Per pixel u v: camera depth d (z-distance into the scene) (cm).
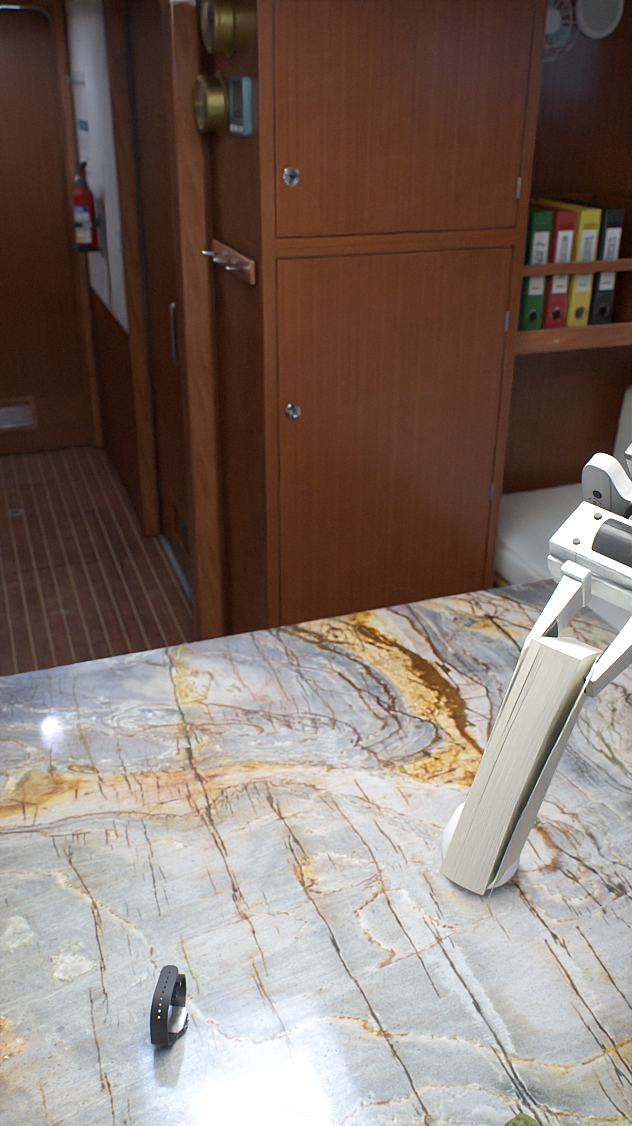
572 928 106.2
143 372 358.8
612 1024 95.5
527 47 210.5
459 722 140.1
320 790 126.6
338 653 156.8
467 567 262.9
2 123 411.5
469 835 68.2
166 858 115.4
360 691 147.1
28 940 104.4
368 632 162.8
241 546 265.6
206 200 245.0
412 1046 93.2
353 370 228.1
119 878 112.5
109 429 457.0
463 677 150.7
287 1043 93.4
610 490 76.8
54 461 462.3
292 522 239.4
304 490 236.8
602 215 251.2
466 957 102.7
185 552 343.1
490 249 227.0
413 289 224.7
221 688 147.6
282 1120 86.5
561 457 314.1
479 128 214.3
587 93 266.6
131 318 349.4
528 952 103.3
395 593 258.6
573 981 100.0
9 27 398.2
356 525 245.8
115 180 340.5
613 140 274.9
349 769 130.5
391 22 199.1
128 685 148.2
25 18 398.8
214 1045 93.2
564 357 299.0
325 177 207.6
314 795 125.7
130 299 346.5
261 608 254.2
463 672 151.9
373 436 237.0
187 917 107.3
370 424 235.4
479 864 67.9
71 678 149.9
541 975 100.6
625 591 72.5
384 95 204.6
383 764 131.5
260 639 160.6
